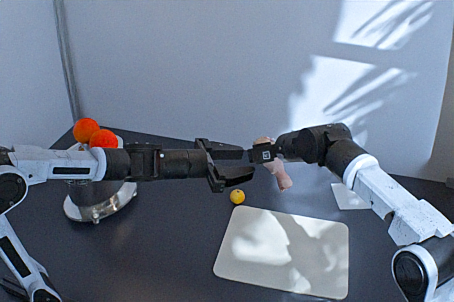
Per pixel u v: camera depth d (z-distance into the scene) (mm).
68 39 1259
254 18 1055
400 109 1083
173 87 1260
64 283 814
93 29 1211
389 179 448
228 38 1111
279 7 1018
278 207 1075
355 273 866
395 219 395
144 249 926
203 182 1166
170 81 1249
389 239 960
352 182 478
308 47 1061
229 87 1204
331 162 505
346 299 801
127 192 1067
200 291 824
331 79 1096
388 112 1101
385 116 1111
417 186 1158
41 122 1234
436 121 1067
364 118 1135
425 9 898
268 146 667
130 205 1065
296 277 856
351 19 979
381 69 1033
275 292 824
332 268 878
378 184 440
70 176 545
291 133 628
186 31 1133
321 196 1118
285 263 894
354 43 1015
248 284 844
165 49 1187
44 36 1160
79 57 1290
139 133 1402
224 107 1251
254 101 1209
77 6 1175
